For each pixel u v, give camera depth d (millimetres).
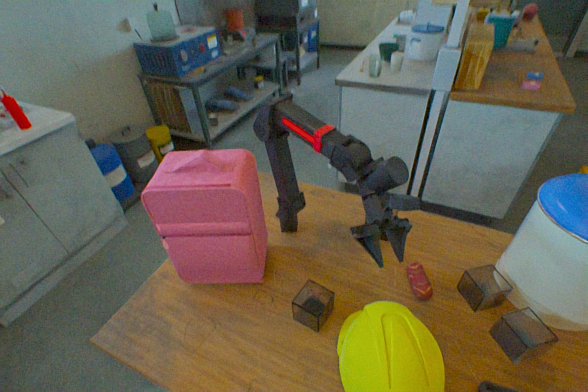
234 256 775
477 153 1877
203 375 704
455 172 2012
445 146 1936
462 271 880
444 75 1669
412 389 533
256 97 3558
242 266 802
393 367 546
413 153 2058
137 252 2136
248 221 718
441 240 970
